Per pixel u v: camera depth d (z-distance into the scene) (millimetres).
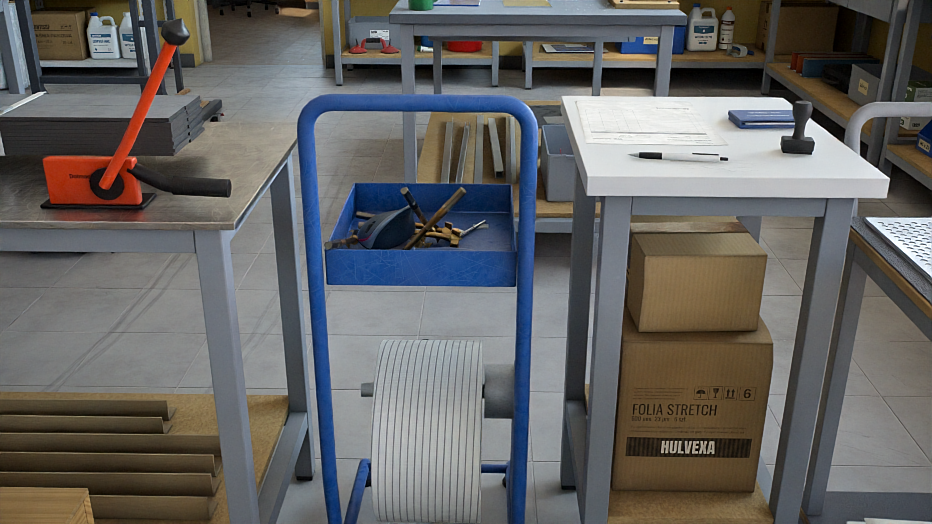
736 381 1504
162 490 1649
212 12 8927
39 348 2589
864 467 2078
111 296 2909
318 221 1346
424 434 1559
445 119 4224
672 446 1555
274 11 9006
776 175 1269
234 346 1376
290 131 1711
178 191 1294
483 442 2165
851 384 2417
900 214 3637
